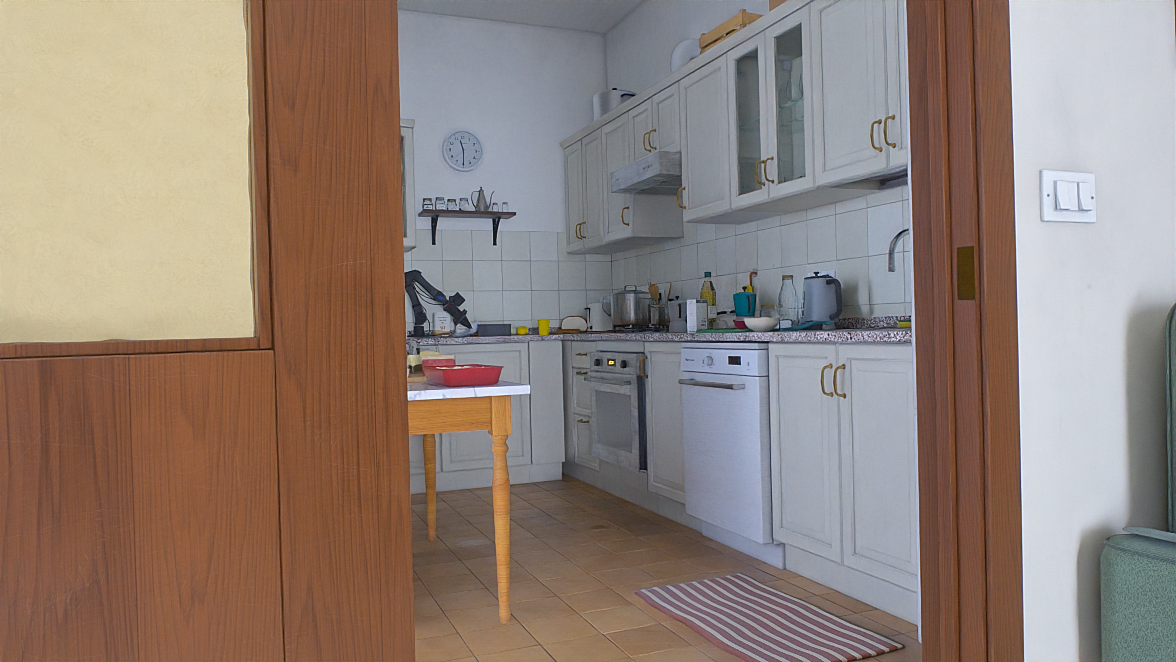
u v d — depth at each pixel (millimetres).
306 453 774
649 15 5177
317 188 782
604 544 3567
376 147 817
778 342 3048
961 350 1257
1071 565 1307
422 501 4579
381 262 819
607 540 3634
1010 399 1240
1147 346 1377
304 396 773
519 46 5573
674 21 4881
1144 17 1379
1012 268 1242
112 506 680
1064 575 1301
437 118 5362
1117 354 1349
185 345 720
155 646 697
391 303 825
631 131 4677
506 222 5534
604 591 2929
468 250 5436
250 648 743
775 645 2376
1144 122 1377
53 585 655
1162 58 1395
